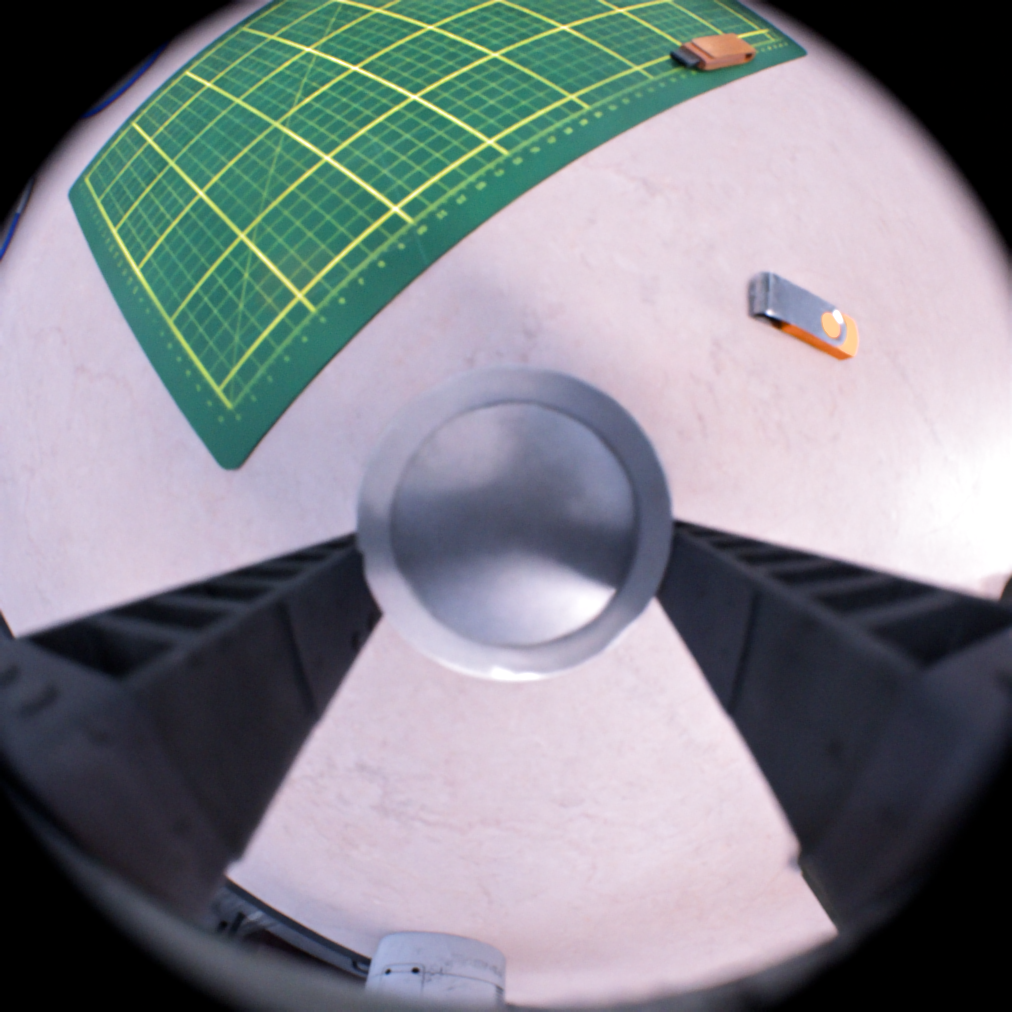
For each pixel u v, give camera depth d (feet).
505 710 0.478
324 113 0.389
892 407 0.431
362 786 0.496
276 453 0.449
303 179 0.404
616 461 0.240
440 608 0.249
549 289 0.427
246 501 0.456
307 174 0.403
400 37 0.368
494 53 0.375
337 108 0.389
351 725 0.484
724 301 0.424
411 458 0.241
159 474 0.453
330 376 0.440
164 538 0.463
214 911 4.050
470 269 0.426
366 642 0.233
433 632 0.249
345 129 0.394
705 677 0.178
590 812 0.497
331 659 0.185
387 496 0.242
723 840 0.508
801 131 0.381
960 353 0.413
